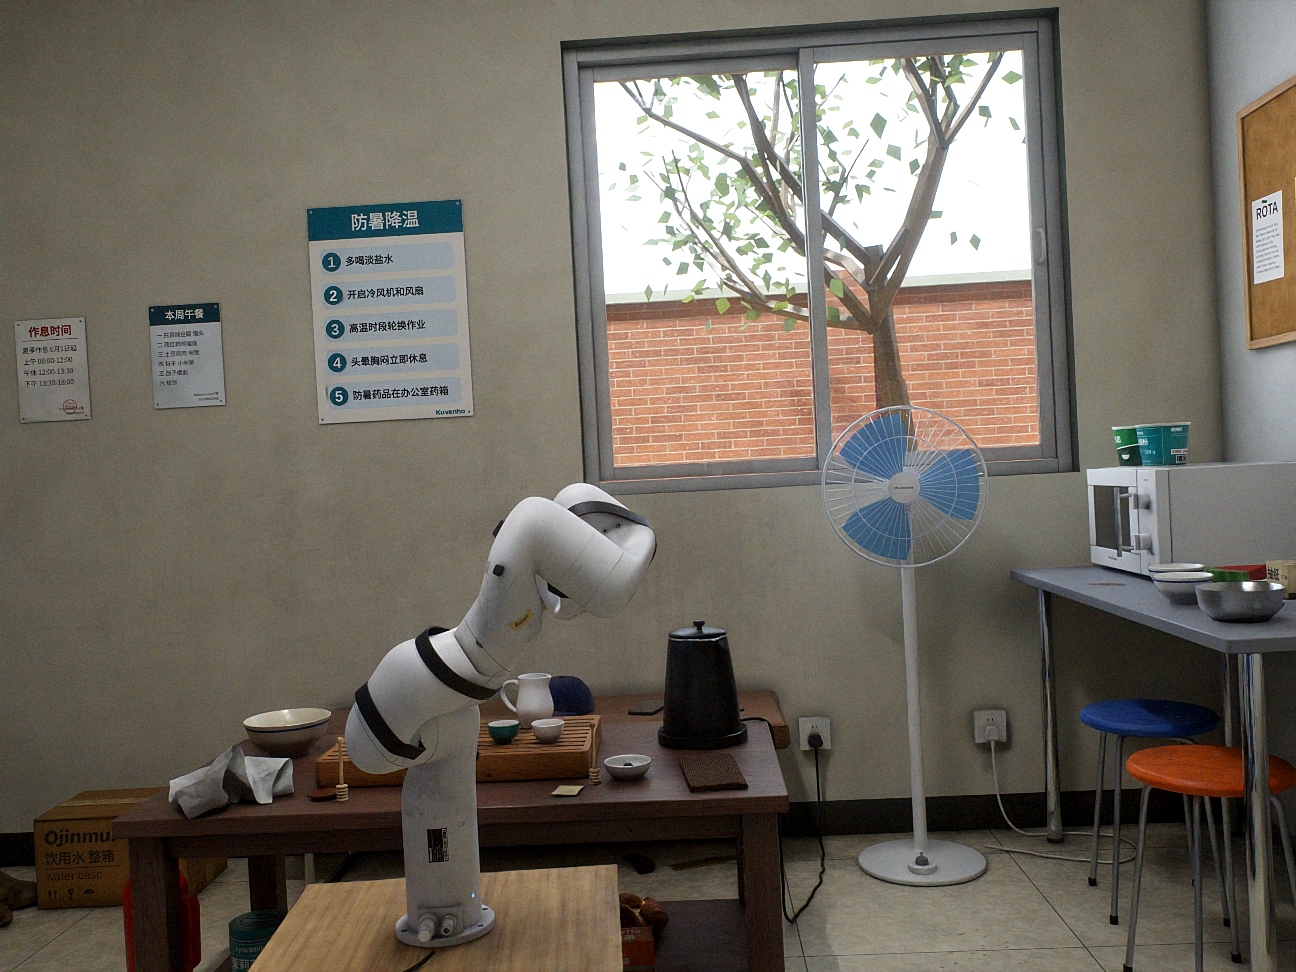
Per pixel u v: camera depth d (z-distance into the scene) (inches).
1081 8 126.08
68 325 131.26
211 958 103.78
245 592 131.19
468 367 129.43
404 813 56.92
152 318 130.83
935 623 127.99
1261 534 104.34
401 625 130.51
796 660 128.71
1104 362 126.69
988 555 127.61
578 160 131.05
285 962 54.80
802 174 131.85
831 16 127.23
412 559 130.31
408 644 52.77
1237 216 120.61
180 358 130.78
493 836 77.11
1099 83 126.15
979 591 127.72
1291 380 111.51
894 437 114.80
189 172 130.56
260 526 130.97
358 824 75.88
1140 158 126.12
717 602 128.96
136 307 131.10
